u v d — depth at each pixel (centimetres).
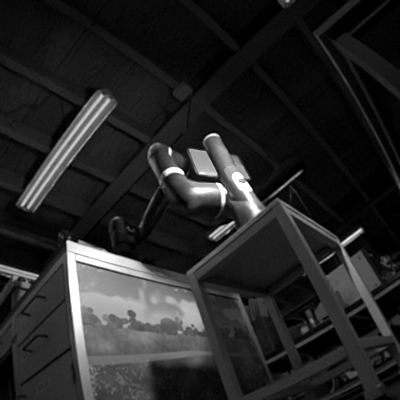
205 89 293.9
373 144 435.9
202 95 297.9
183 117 310.2
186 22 262.7
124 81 288.4
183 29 266.9
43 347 92.6
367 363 58.2
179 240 483.8
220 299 147.9
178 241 480.0
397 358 84.6
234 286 111.5
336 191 523.2
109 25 245.5
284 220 83.3
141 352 95.8
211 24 251.3
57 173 306.3
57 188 355.4
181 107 320.2
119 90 293.6
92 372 78.9
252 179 440.6
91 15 231.3
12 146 298.1
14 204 351.4
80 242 137.1
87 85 279.7
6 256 383.9
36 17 219.1
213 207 124.1
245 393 116.2
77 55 256.0
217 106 338.9
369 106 94.5
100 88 286.1
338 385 293.1
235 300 156.9
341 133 423.0
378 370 232.8
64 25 232.7
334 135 422.1
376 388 54.3
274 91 320.1
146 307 110.7
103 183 369.4
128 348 93.3
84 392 72.3
